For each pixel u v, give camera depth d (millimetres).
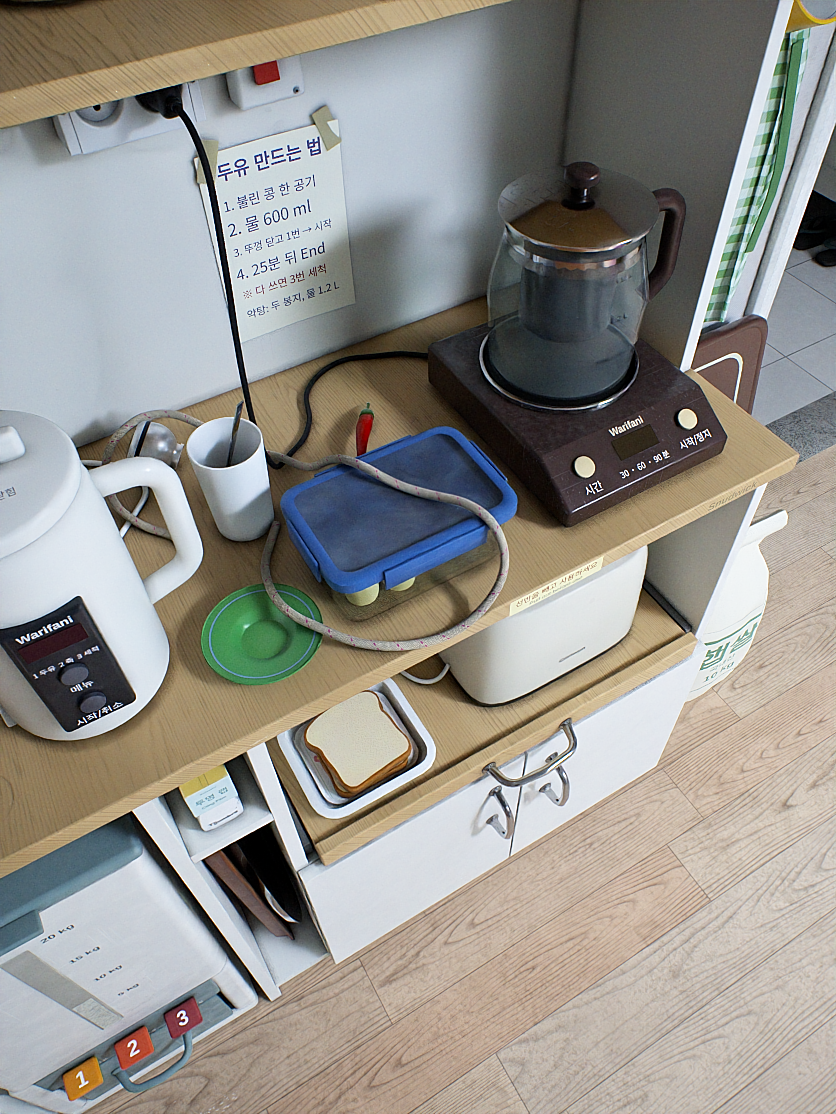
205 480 776
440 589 805
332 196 890
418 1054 1279
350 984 1341
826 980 1329
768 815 1498
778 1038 1281
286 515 764
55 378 870
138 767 697
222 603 781
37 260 781
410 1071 1265
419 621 782
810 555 1862
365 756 1045
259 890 1122
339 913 1152
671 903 1408
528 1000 1321
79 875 783
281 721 724
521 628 988
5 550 531
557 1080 1253
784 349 2313
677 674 1209
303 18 522
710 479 887
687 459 869
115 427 948
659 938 1374
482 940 1378
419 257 1007
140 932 922
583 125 960
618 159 934
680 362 983
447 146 924
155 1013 1113
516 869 1448
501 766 1099
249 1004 1303
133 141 755
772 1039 1280
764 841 1469
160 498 650
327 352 1032
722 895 1414
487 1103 1237
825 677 1669
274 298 939
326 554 732
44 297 808
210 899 946
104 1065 1148
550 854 1463
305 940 1318
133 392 929
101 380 899
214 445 817
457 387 919
